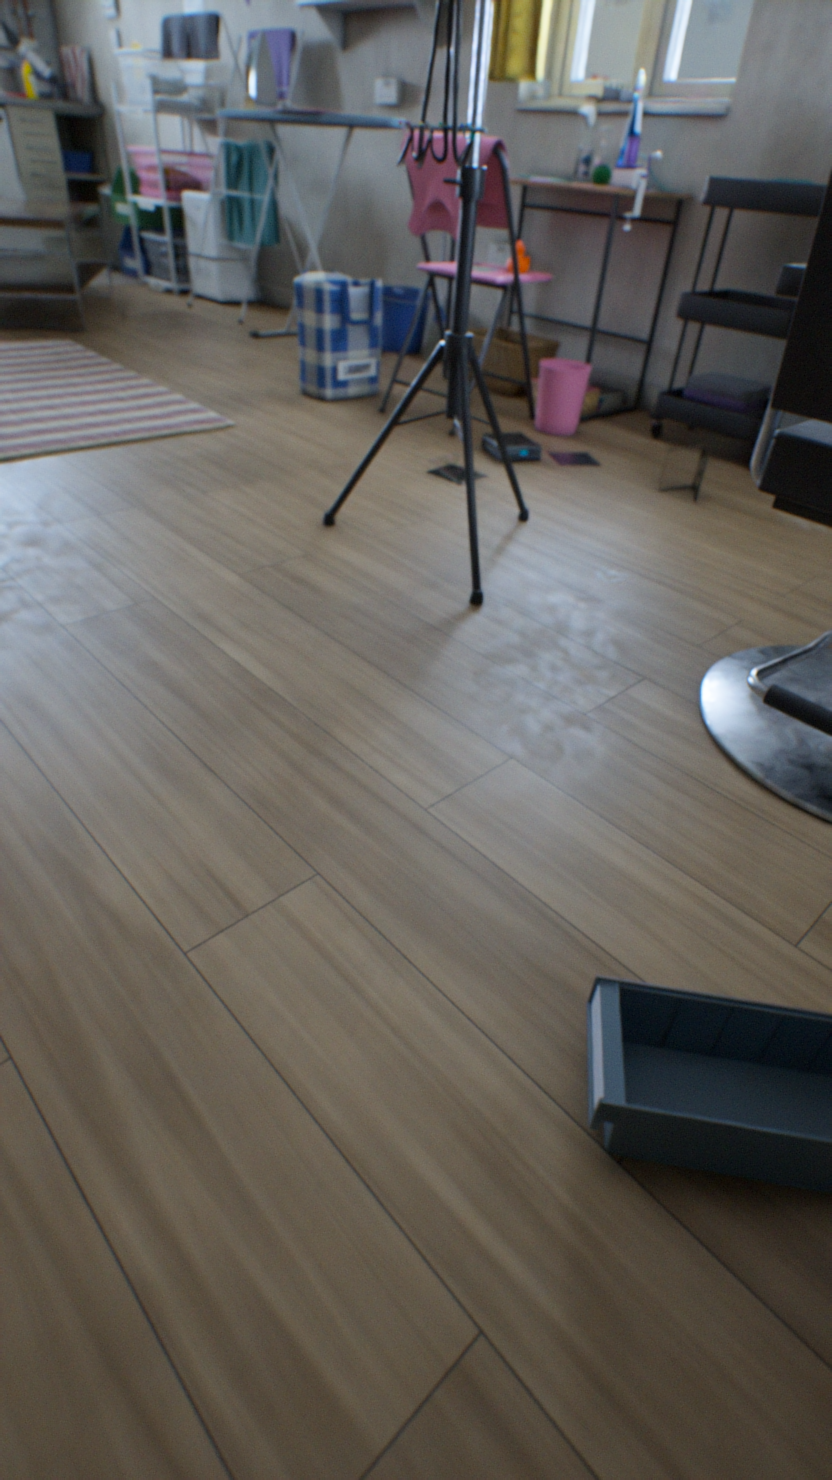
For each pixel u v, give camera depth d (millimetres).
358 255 3942
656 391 3031
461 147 2221
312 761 1155
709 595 1729
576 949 910
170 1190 669
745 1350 607
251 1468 532
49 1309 595
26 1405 550
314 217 4069
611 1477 542
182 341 3535
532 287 3274
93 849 981
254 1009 815
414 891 964
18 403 2530
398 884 971
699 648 1527
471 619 1555
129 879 946
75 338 3424
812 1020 751
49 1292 604
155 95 4667
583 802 1125
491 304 3460
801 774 1179
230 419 2576
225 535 1804
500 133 3112
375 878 976
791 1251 666
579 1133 735
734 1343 610
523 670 1411
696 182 2650
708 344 2829
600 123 2809
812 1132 749
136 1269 621
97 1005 806
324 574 1674
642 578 1778
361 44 3438
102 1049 768
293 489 2083
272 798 1083
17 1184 664
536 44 2817
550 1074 781
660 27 2701
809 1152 668
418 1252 645
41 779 1080
